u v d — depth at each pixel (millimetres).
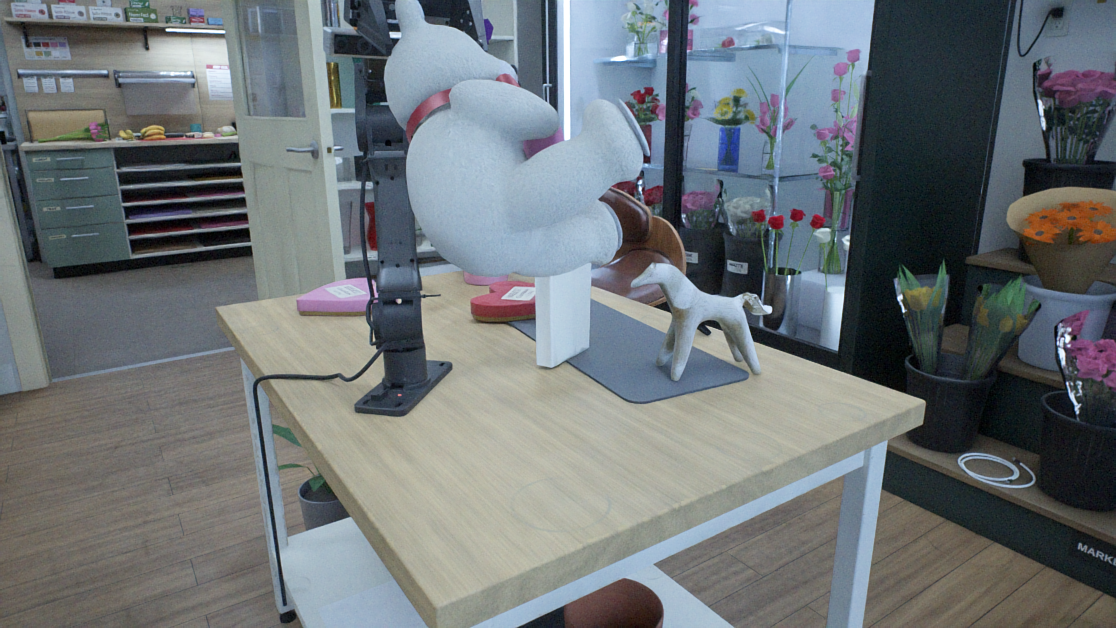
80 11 5084
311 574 1506
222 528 2019
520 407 973
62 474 2319
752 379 1063
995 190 2593
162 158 5711
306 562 1546
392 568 676
